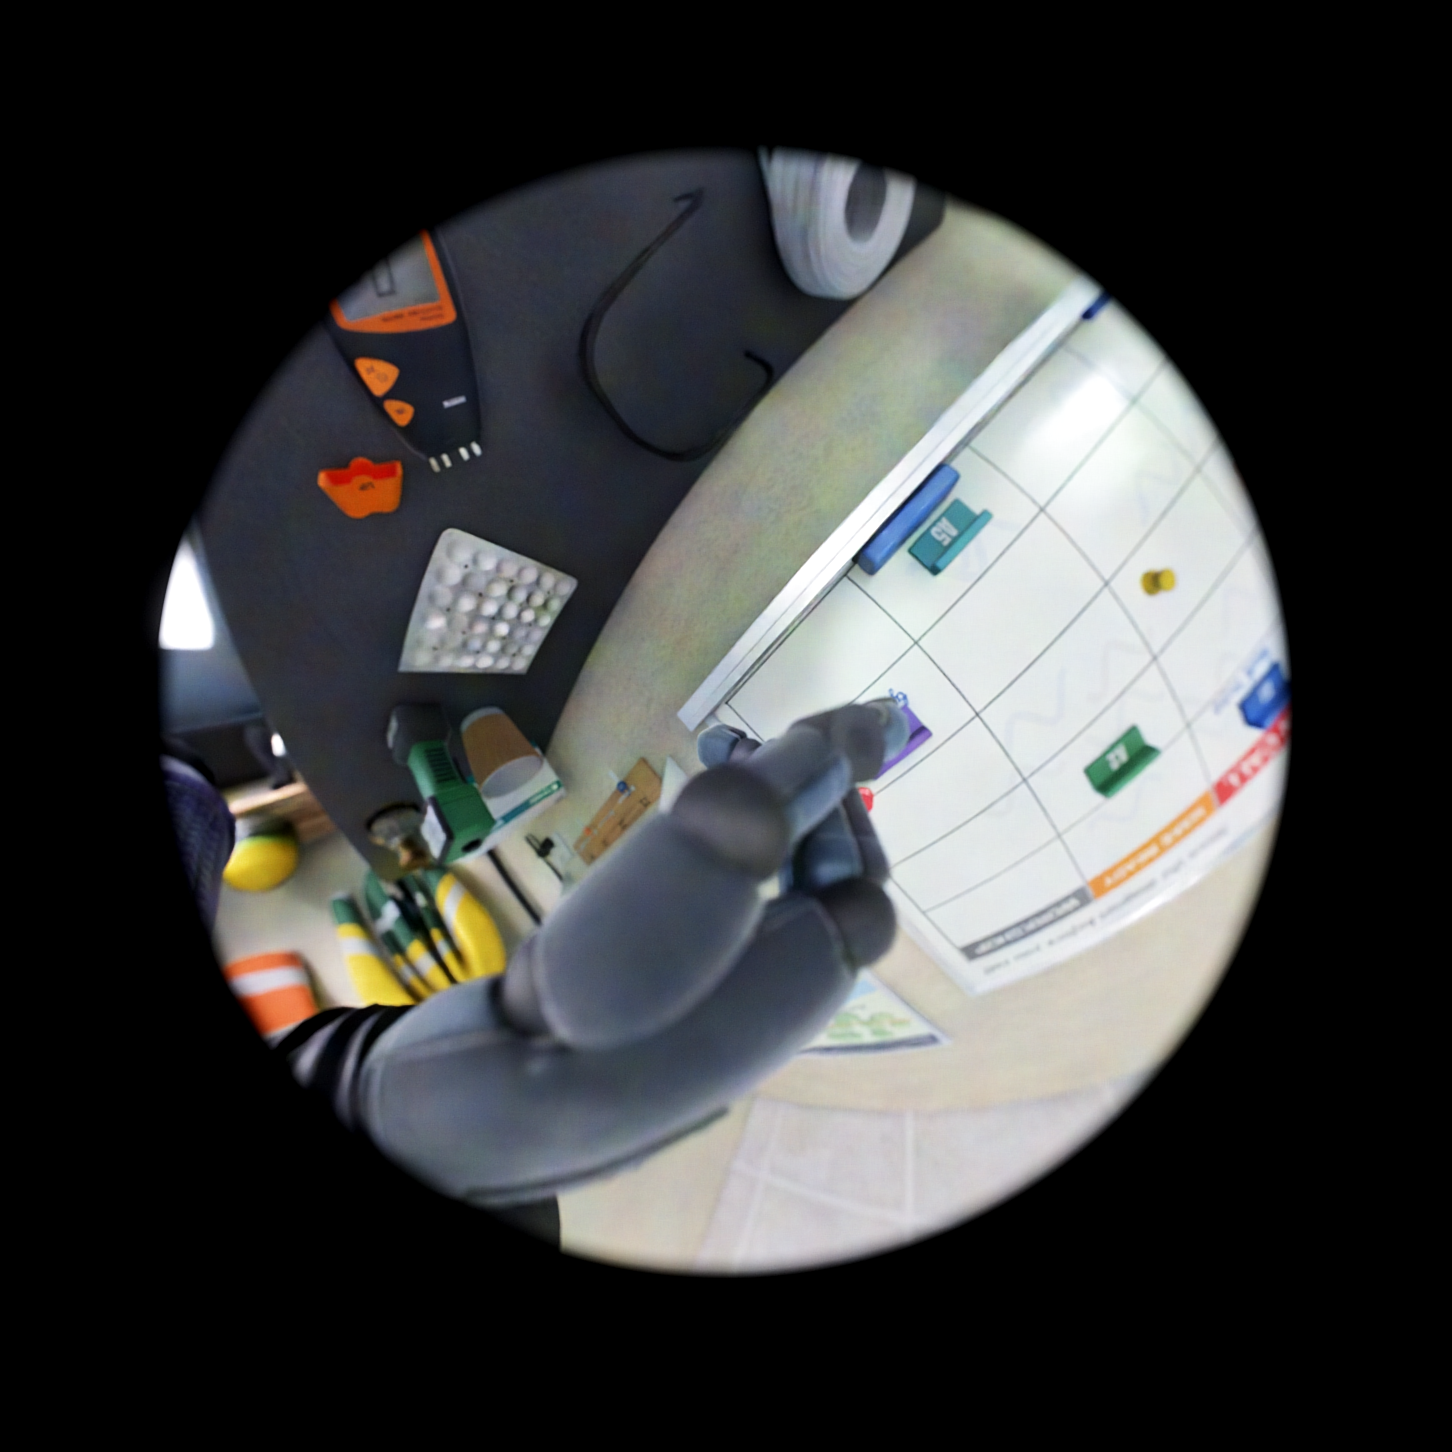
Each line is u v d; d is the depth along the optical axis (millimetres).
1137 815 147
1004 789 222
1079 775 180
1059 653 176
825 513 259
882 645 254
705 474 301
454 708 285
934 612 226
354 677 154
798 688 300
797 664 295
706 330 143
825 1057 453
